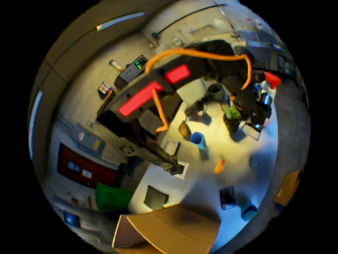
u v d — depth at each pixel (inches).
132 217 5.49
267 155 7.81
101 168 65.06
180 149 20.99
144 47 73.54
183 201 13.29
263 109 4.35
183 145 21.08
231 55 3.26
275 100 26.53
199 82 20.40
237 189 8.95
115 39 46.56
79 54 21.03
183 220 7.43
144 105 5.10
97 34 19.33
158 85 4.51
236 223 4.33
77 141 44.42
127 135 6.01
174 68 3.97
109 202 37.19
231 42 36.64
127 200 51.18
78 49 15.92
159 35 64.21
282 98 20.73
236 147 13.13
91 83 49.32
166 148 23.49
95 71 48.37
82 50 20.65
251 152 10.58
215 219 7.35
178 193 14.97
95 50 35.93
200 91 22.24
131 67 53.22
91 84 49.59
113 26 23.64
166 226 5.54
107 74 57.69
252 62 3.52
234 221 4.95
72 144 42.93
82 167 49.42
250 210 4.16
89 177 53.86
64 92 30.53
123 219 5.07
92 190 53.47
